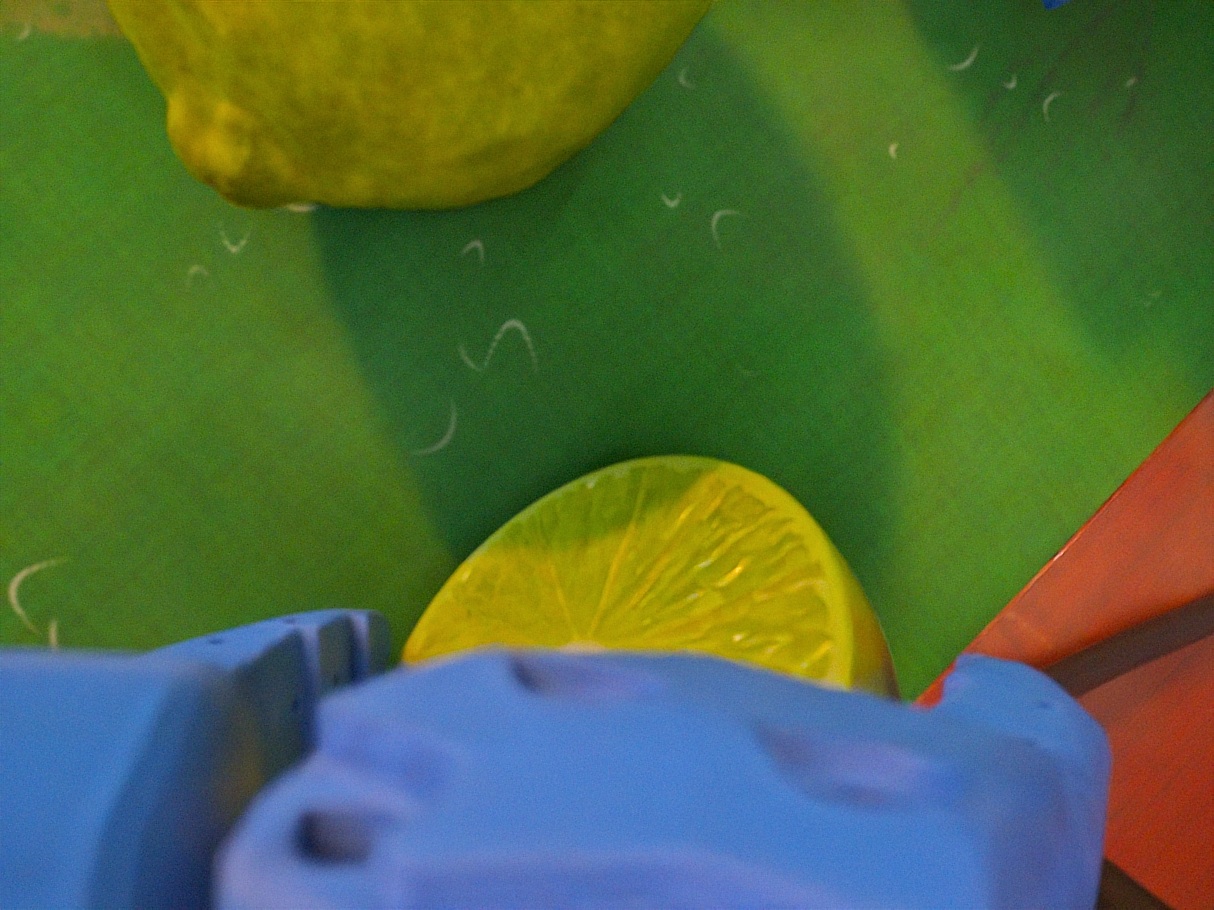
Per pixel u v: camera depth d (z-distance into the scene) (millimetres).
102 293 105
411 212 113
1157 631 140
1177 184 142
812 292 127
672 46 81
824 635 77
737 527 91
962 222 132
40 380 104
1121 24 137
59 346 104
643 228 120
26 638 105
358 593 114
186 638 110
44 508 105
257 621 112
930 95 130
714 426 125
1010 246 135
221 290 108
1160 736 149
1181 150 141
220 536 110
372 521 114
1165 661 148
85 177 103
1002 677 80
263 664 79
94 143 103
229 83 71
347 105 69
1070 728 67
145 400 107
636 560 96
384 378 113
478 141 74
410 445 115
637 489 104
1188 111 141
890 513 133
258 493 111
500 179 82
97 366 105
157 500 108
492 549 111
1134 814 148
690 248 122
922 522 134
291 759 86
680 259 122
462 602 107
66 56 102
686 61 120
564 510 108
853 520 131
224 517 110
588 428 120
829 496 130
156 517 108
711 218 123
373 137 73
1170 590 147
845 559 131
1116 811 147
